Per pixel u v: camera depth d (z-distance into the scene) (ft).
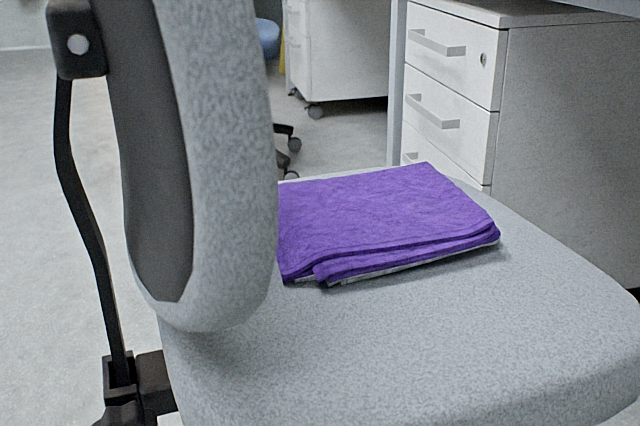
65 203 6.232
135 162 1.320
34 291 4.737
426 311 1.727
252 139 1.023
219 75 0.969
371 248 1.879
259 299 1.186
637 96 3.464
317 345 1.590
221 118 0.996
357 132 8.126
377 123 8.467
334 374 1.478
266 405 1.379
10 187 6.645
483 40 3.295
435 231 1.949
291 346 1.586
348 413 1.352
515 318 1.667
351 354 1.552
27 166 7.219
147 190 1.286
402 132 4.740
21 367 3.922
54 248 5.364
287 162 6.415
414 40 3.963
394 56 4.607
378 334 1.632
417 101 4.354
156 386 1.831
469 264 1.949
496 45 3.164
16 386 3.760
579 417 1.502
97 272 1.652
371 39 8.288
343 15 8.073
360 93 8.580
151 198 1.272
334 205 2.151
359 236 1.950
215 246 1.097
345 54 8.300
